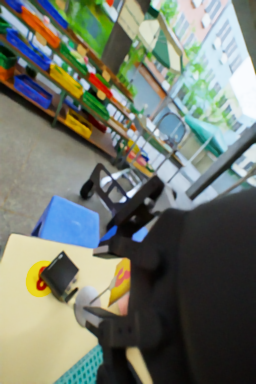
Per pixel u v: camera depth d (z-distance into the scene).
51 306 0.222
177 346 0.060
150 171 3.069
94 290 0.274
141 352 0.073
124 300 0.282
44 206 1.152
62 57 1.792
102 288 0.292
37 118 1.858
